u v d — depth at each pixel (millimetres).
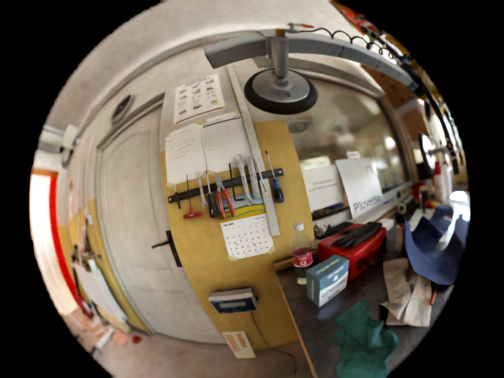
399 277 130
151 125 593
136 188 602
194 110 508
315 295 245
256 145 505
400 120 552
